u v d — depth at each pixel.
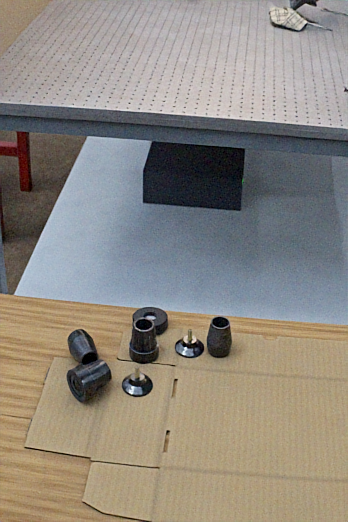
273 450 0.885
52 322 1.058
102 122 1.685
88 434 0.884
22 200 2.895
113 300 2.029
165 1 2.403
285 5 2.454
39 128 1.696
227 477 0.846
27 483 0.814
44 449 0.856
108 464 0.847
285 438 0.903
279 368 1.010
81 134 1.700
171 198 2.456
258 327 1.085
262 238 2.341
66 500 0.800
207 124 1.668
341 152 1.697
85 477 0.831
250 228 2.385
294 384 0.985
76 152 3.264
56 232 2.286
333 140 1.685
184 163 2.472
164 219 2.394
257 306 2.053
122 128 1.690
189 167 2.451
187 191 2.443
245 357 1.024
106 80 1.800
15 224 2.748
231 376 0.990
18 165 3.131
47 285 2.060
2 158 3.174
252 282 2.145
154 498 0.812
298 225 2.420
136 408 0.928
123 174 2.622
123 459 0.856
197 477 0.842
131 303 2.024
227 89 1.799
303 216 2.469
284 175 2.697
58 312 1.078
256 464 0.865
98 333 1.047
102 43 2.025
